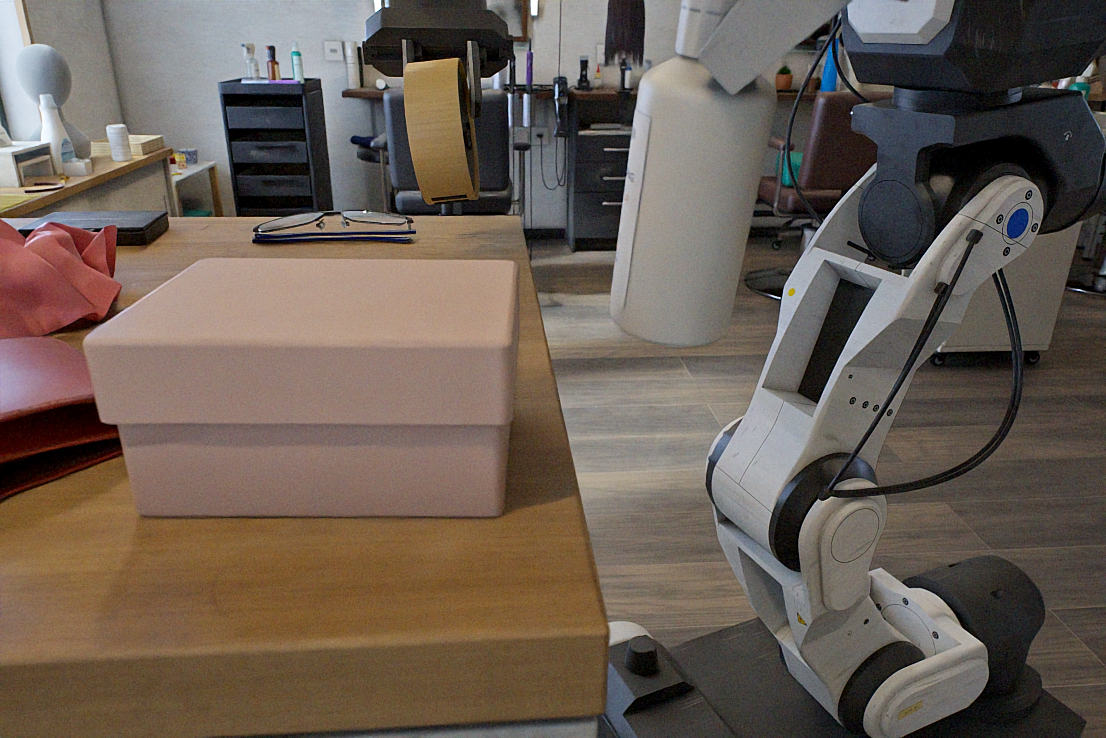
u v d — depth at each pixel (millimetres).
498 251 686
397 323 294
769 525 845
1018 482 2091
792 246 4388
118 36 3908
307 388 283
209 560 284
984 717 1140
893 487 820
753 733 1120
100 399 284
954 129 737
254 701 253
